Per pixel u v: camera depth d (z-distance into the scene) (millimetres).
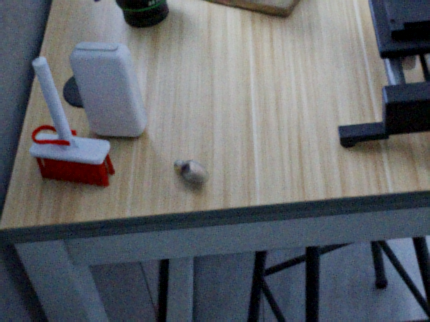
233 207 854
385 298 1839
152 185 888
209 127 939
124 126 926
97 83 890
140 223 868
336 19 1046
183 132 939
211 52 1032
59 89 1019
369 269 1898
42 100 1009
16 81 1022
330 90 957
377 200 846
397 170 860
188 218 863
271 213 858
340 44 1011
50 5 1201
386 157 874
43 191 903
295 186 862
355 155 882
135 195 882
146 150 926
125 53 871
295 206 852
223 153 908
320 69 984
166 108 971
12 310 935
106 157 889
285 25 1051
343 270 1905
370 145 889
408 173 855
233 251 918
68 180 906
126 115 914
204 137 929
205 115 954
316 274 1337
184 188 880
